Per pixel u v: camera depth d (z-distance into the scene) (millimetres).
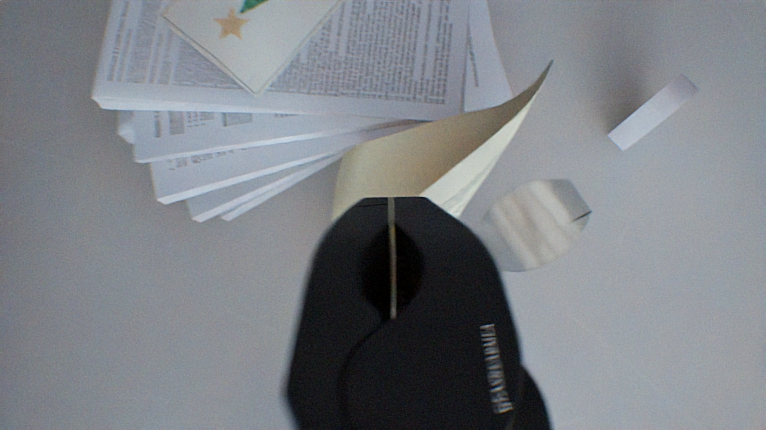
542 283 403
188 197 376
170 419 417
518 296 403
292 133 356
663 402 379
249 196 400
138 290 439
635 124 359
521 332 399
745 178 399
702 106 412
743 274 387
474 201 420
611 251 401
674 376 381
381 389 112
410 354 120
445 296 135
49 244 455
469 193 285
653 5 430
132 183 456
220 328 425
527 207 414
